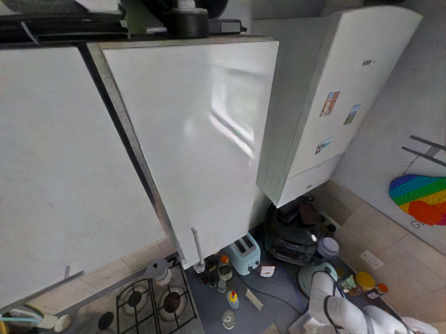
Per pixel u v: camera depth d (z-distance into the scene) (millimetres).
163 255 1138
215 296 983
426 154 621
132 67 231
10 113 200
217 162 420
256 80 340
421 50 571
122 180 321
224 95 324
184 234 533
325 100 493
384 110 706
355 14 367
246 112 375
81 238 350
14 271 319
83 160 268
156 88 260
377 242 896
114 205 344
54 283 349
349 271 1080
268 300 968
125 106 254
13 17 176
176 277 1051
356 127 712
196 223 531
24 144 222
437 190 621
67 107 222
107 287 1019
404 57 610
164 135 311
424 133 626
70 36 215
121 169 307
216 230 624
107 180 306
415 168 678
